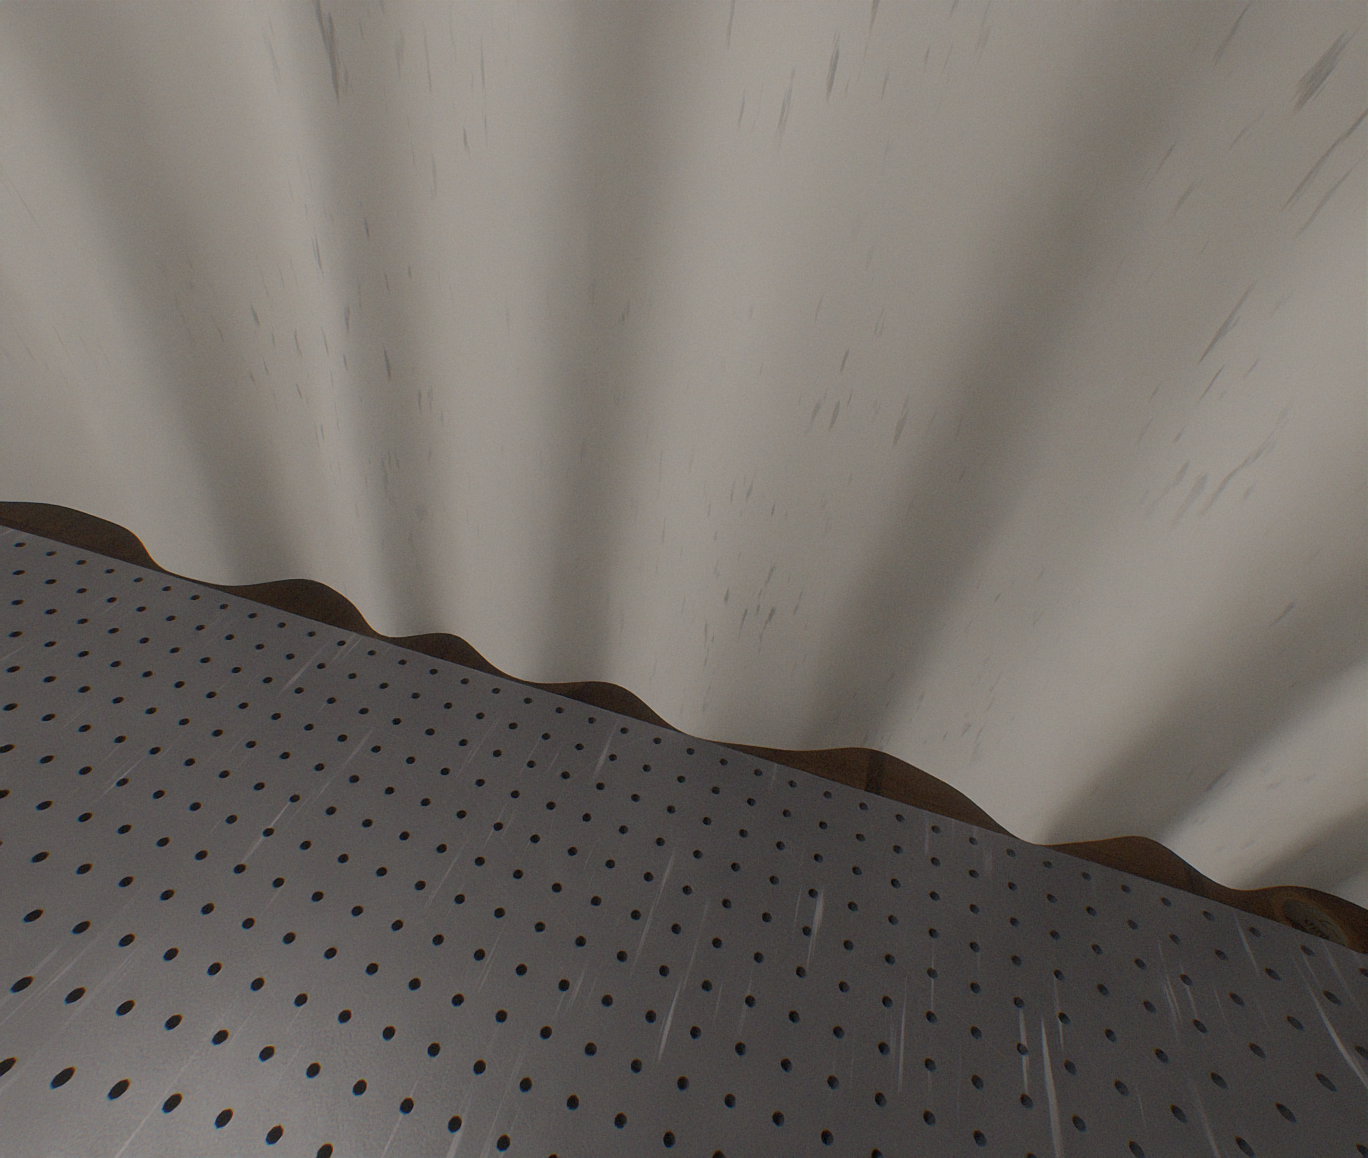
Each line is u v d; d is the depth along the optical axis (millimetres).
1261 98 293
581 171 355
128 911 427
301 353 487
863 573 446
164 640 568
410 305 438
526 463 459
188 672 550
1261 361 342
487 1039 401
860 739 569
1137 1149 410
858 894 488
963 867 512
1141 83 289
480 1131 372
